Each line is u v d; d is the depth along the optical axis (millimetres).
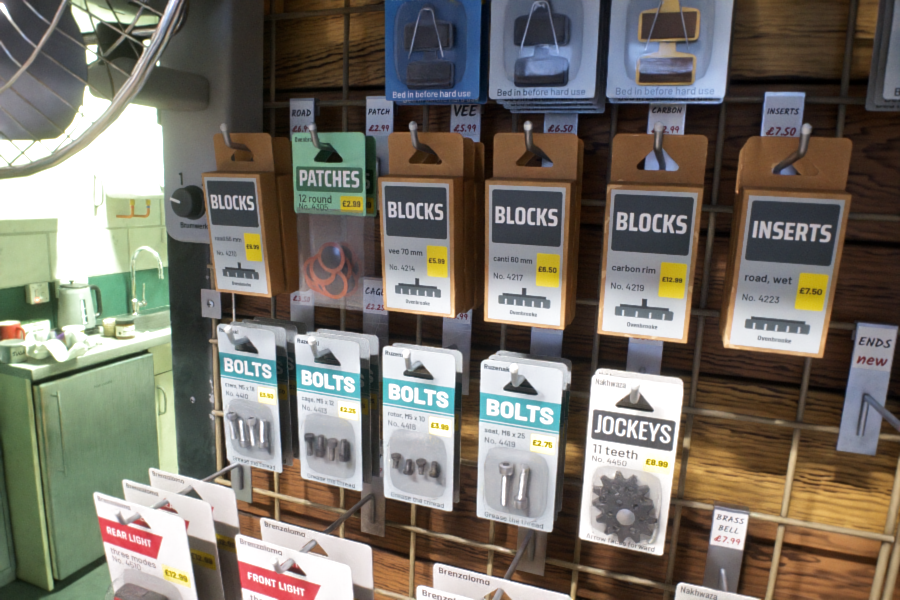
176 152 530
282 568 441
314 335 492
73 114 372
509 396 427
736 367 484
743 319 361
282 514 671
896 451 452
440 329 569
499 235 399
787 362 470
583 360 530
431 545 610
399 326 584
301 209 464
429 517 605
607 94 380
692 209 353
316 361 497
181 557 500
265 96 596
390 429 467
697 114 465
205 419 666
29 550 2367
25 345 2283
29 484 2297
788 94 406
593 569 512
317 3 562
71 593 2361
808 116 439
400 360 451
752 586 506
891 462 454
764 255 347
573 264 412
